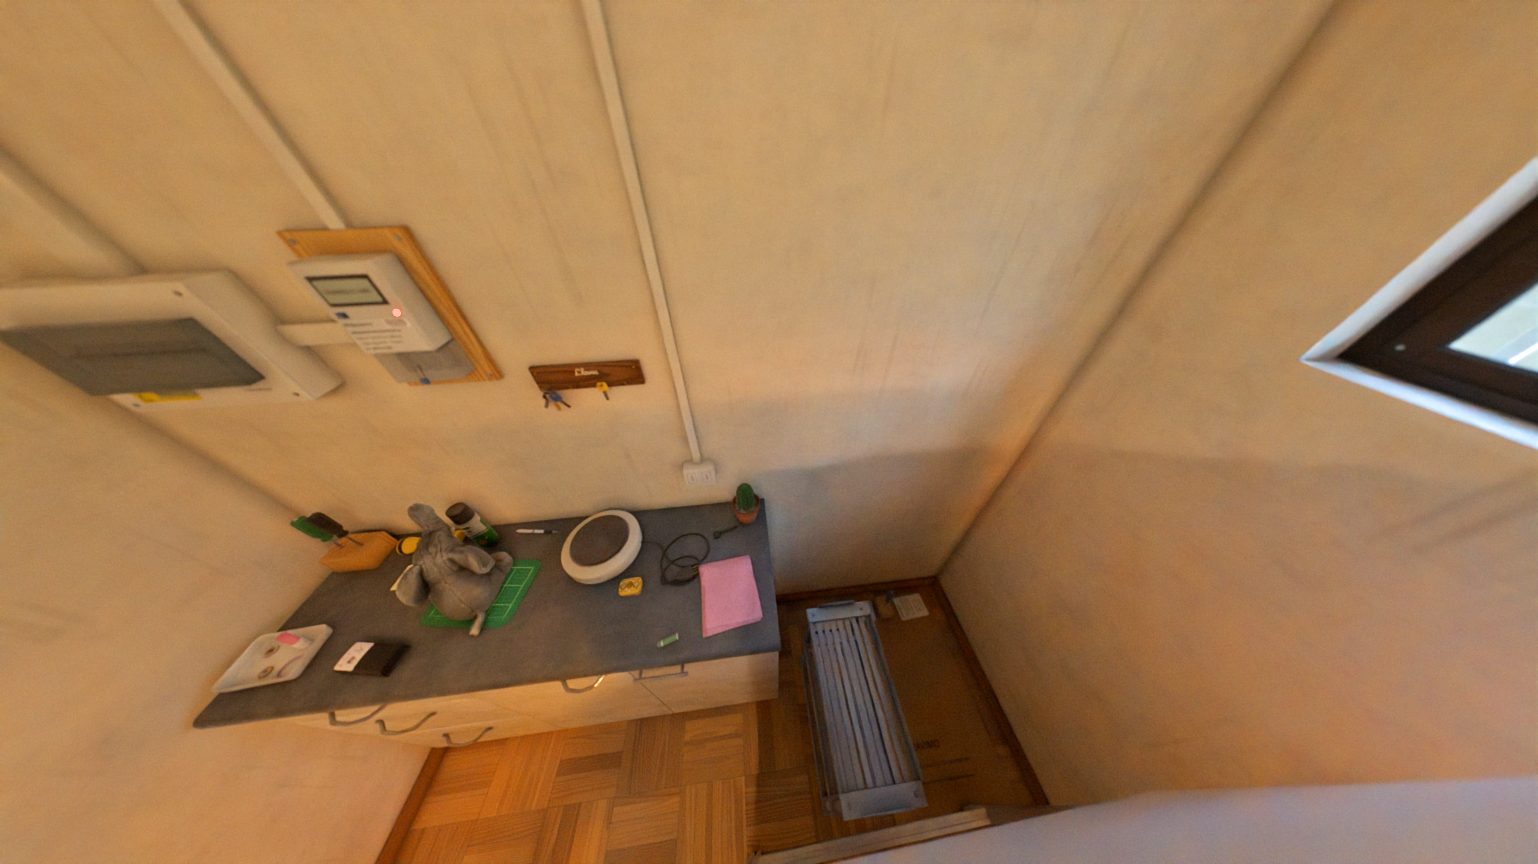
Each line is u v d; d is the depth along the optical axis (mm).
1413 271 458
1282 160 547
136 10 384
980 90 511
